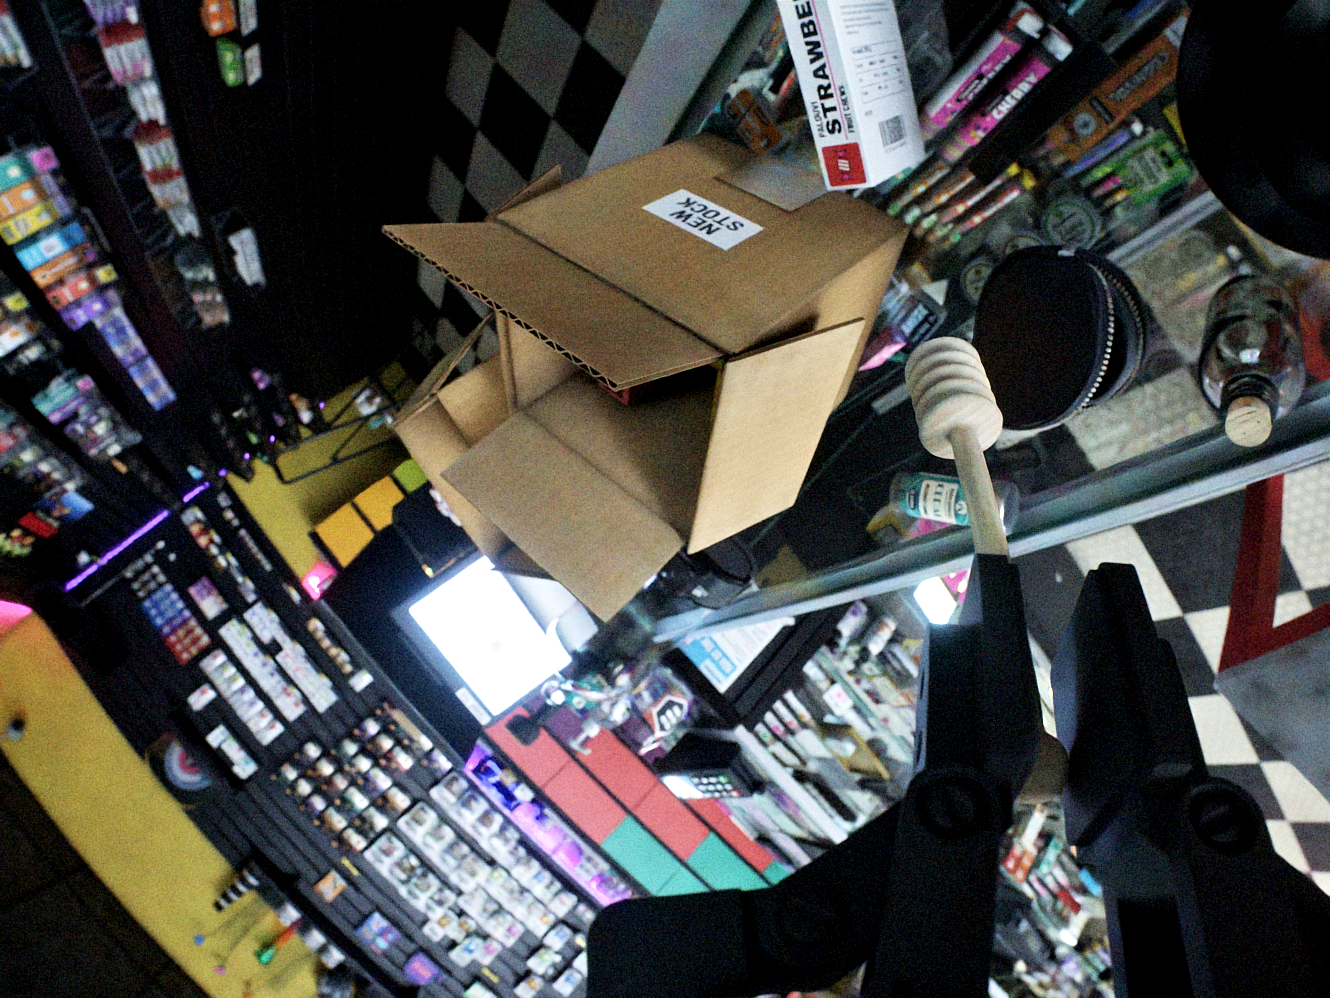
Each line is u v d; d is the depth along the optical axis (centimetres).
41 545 205.3
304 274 225.6
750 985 6.4
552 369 38.0
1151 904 6.6
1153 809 6.7
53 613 215.8
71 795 220.1
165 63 108.8
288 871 253.9
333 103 163.1
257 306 217.9
